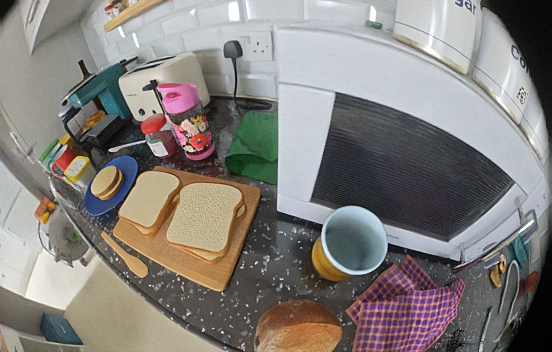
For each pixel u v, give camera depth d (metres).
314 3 0.251
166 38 0.441
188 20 0.371
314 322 0.135
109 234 0.302
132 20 0.382
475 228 0.112
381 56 0.075
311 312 0.143
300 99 0.128
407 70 0.071
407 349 0.131
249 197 0.304
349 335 0.174
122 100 0.508
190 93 0.276
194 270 0.240
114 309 0.937
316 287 0.223
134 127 0.538
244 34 0.370
